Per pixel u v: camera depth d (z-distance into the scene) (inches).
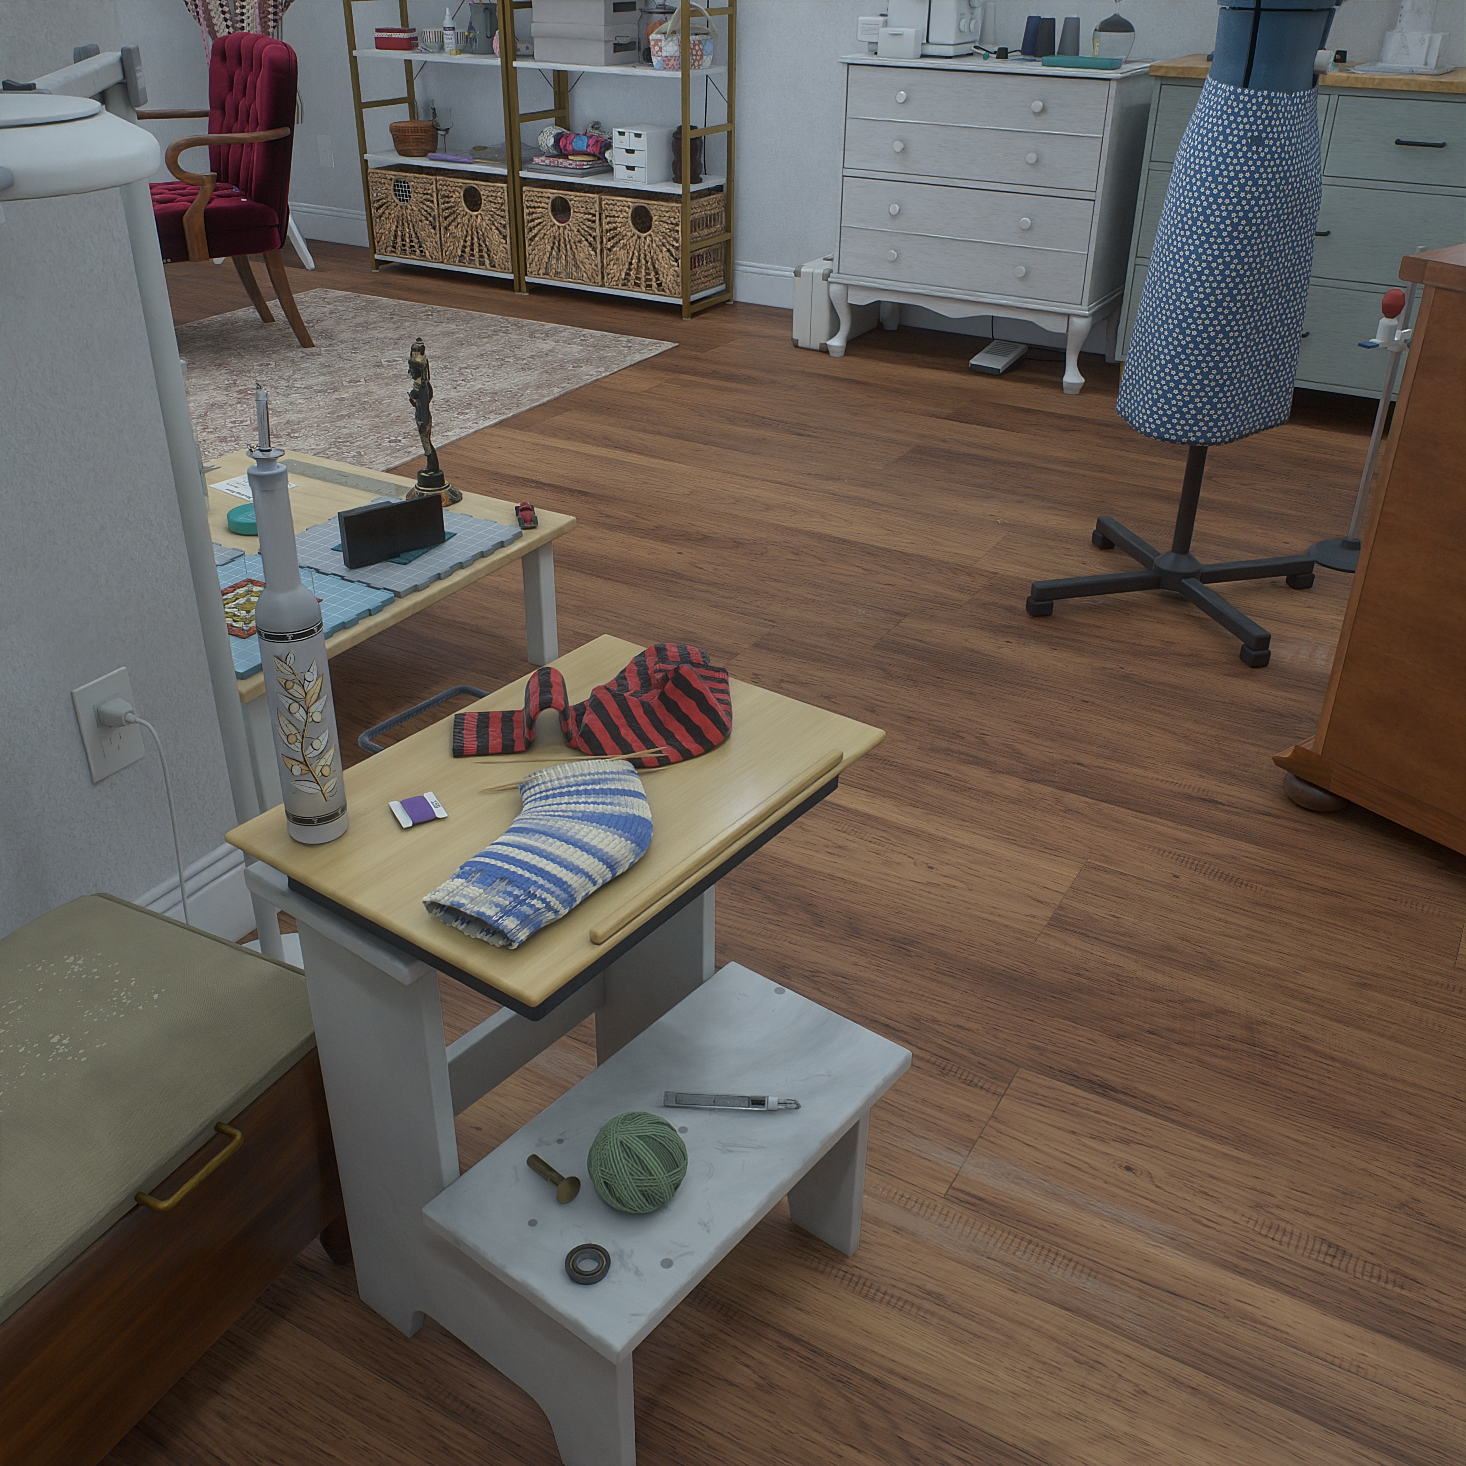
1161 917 74.35
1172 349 95.25
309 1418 48.87
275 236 161.15
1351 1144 60.56
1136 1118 61.73
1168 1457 48.02
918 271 161.42
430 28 197.84
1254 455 140.44
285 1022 46.99
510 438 142.13
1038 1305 53.27
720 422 147.58
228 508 95.32
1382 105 133.47
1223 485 132.69
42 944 48.59
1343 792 80.69
